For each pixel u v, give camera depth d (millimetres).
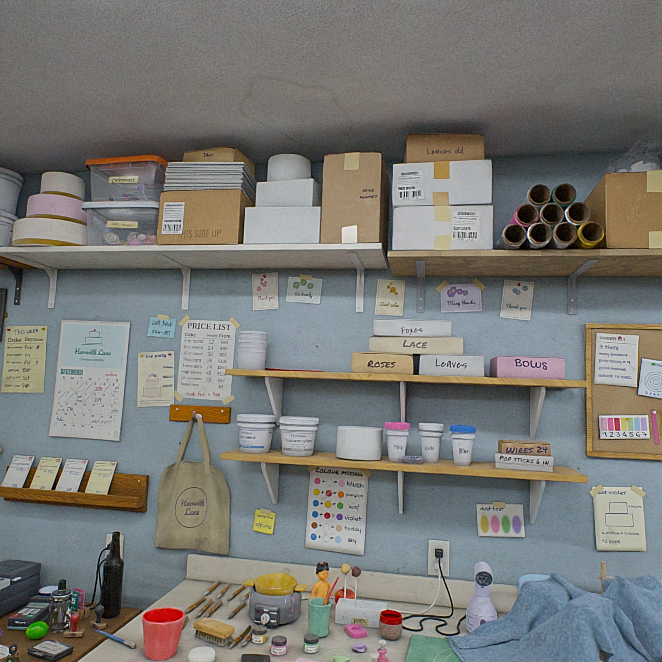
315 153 2007
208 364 2086
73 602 1906
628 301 1847
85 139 1966
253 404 2041
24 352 2232
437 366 1749
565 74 1460
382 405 1956
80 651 1675
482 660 1437
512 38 1322
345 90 1579
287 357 2037
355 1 1218
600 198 1663
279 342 2048
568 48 1351
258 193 1865
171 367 2113
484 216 1668
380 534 1911
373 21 1281
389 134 1837
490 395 1894
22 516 2161
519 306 1906
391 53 1399
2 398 2231
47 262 2125
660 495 1769
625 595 1540
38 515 2149
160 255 1918
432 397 1928
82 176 2273
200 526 1997
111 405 2135
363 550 1908
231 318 2090
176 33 1353
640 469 1787
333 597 1860
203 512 2004
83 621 1885
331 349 2010
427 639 1557
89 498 2032
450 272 1890
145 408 2116
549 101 1595
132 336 2157
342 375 1771
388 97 1608
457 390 1916
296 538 1961
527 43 1339
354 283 2021
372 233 1738
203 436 2015
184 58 1455
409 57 1413
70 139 1970
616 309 1851
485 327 1921
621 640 1433
